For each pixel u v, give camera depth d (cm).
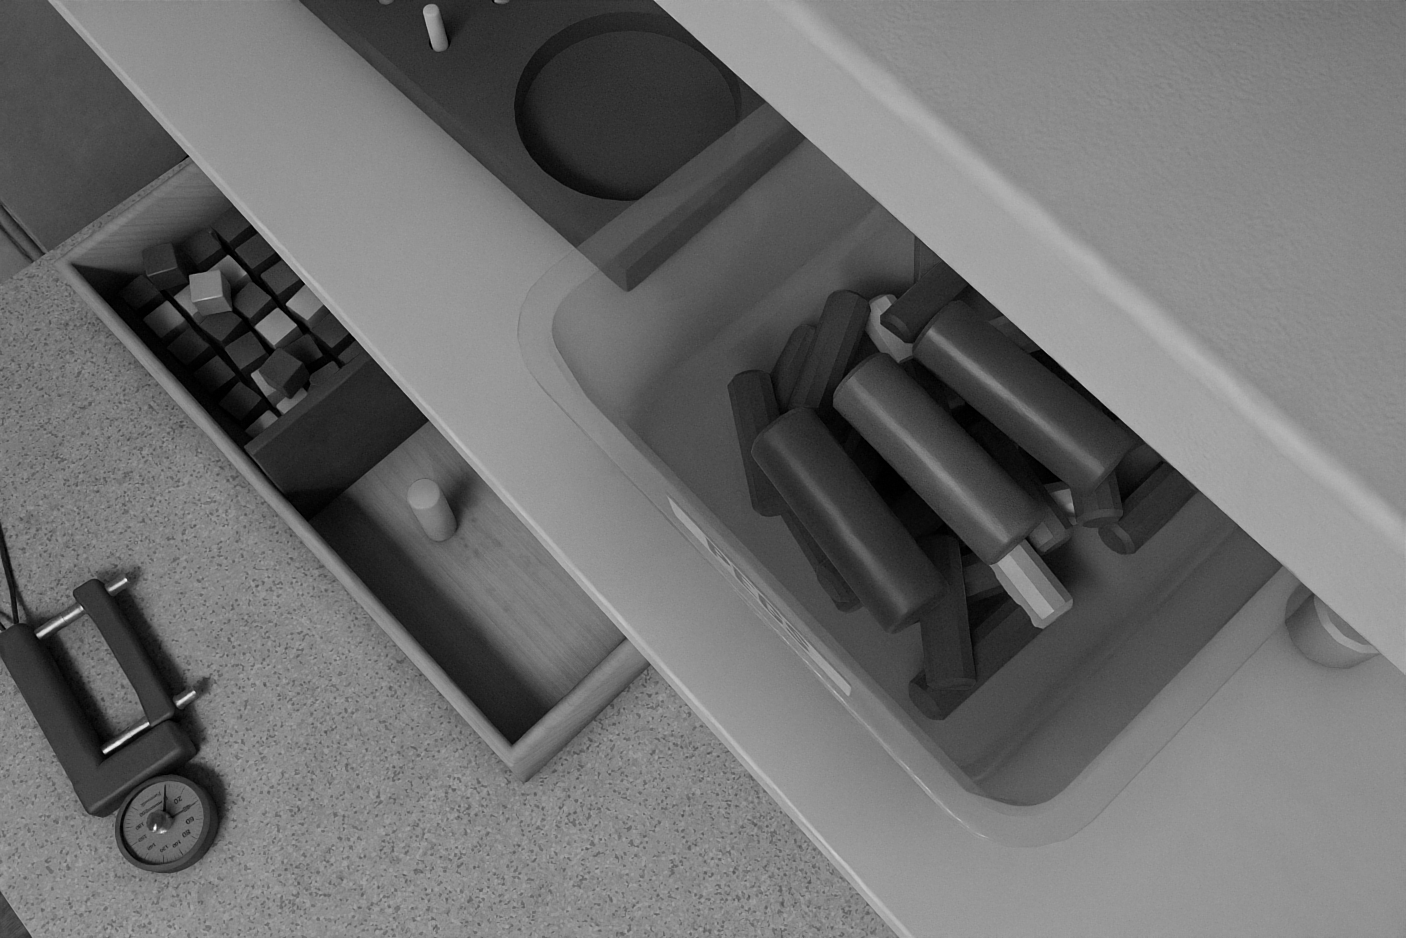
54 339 107.7
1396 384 10.1
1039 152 10.8
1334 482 9.9
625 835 93.6
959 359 42.4
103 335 107.9
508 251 49.4
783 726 43.0
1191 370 10.3
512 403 47.2
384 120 51.5
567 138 50.6
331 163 50.8
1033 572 42.2
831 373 44.7
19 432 104.7
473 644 97.5
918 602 39.1
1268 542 11.0
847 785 42.3
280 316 104.2
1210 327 10.3
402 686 97.5
